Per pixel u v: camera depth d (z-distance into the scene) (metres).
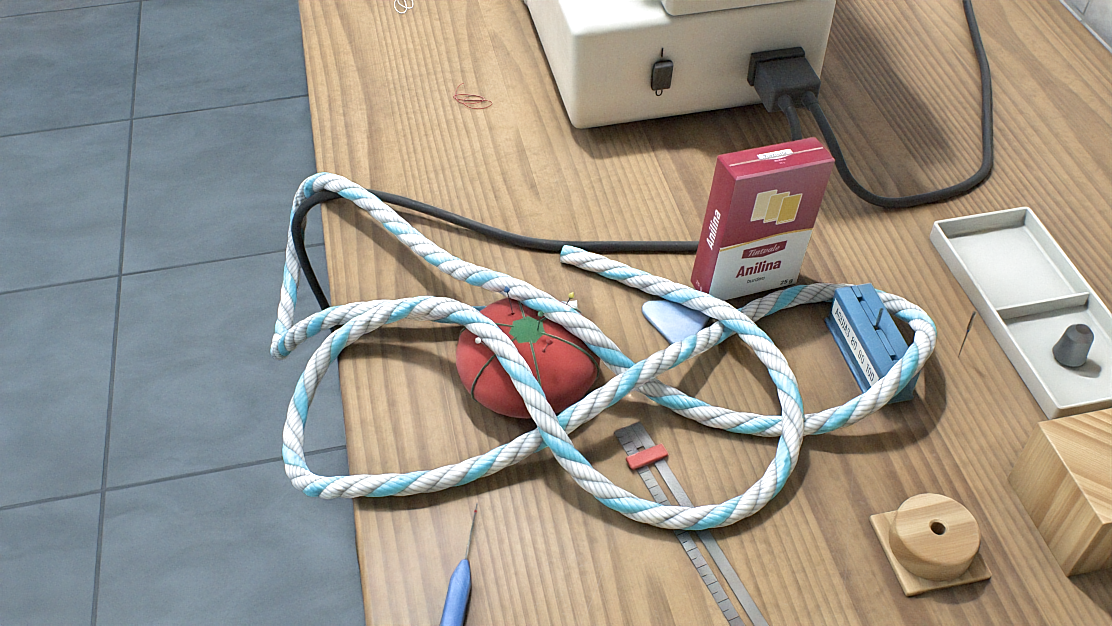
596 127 0.756
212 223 1.794
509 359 0.553
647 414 0.586
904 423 0.581
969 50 0.816
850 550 0.529
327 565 1.362
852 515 0.542
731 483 0.556
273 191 1.847
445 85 0.791
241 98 2.027
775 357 0.580
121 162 1.903
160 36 2.170
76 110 2.007
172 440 1.495
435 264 0.632
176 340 1.620
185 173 1.882
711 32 0.701
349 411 0.589
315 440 1.493
